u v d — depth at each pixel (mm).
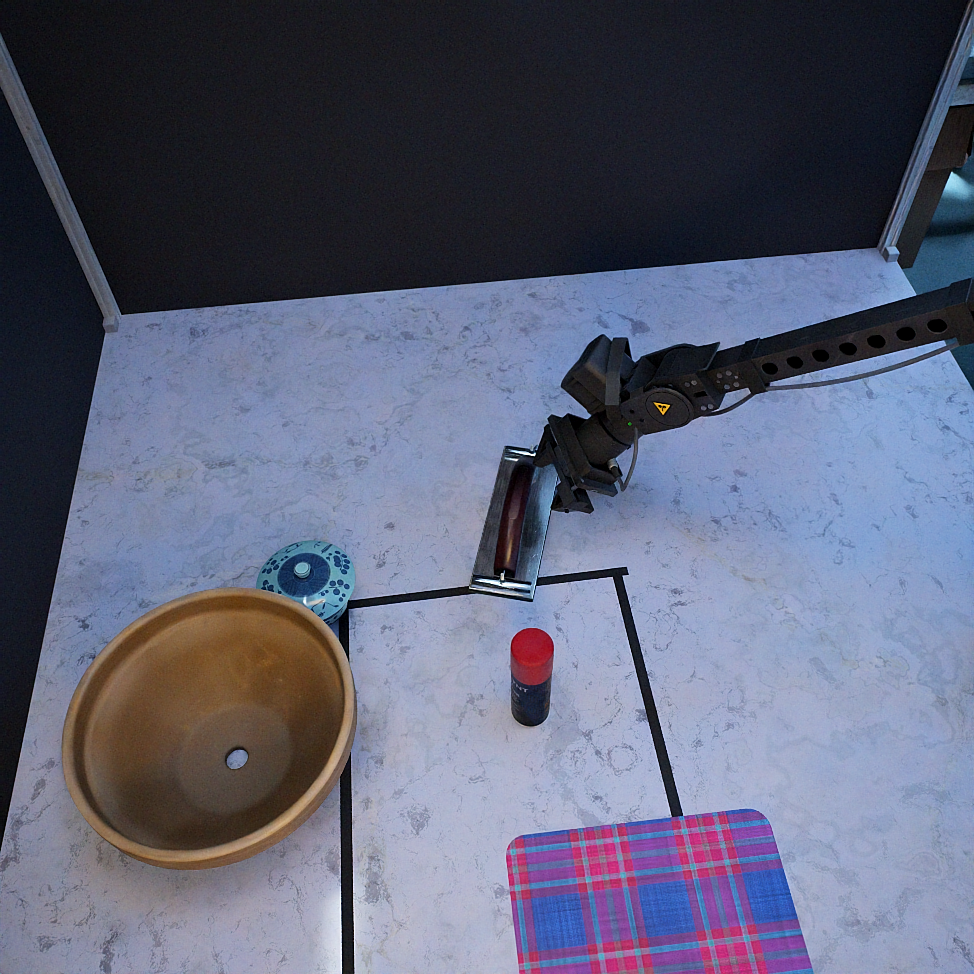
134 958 910
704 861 953
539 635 951
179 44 1166
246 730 1041
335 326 1455
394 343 1429
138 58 1174
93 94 1203
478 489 1254
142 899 943
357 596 1155
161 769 1001
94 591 1167
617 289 1495
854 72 1297
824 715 1049
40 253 1235
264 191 1339
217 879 953
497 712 1058
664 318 1451
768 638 1109
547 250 1475
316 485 1263
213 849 847
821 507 1224
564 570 1173
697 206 1442
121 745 977
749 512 1222
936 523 1205
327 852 968
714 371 970
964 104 2147
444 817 987
